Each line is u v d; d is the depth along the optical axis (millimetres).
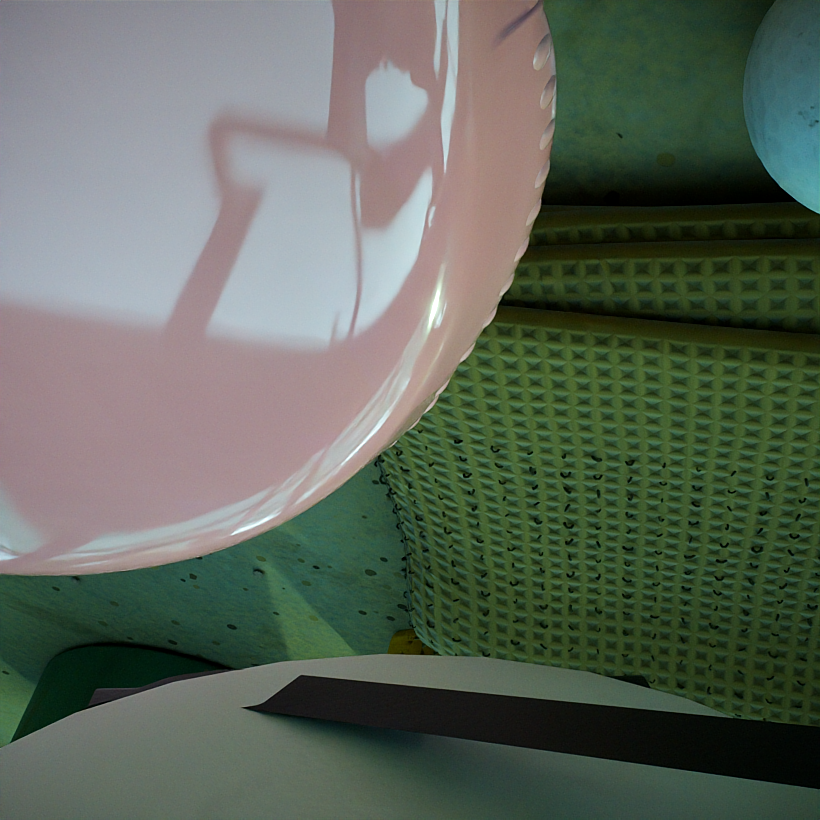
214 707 62
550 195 253
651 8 214
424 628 359
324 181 98
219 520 146
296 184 99
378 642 434
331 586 410
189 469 138
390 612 414
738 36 214
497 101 94
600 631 337
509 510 308
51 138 102
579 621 336
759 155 194
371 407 122
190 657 484
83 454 142
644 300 245
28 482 151
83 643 504
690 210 235
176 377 125
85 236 111
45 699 494
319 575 407
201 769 55
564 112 236
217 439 132
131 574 442
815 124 177
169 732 60
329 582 409
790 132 181
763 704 334
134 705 65
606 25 219
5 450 146
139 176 103
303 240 104
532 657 346
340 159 96
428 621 355
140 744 59
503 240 110
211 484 140
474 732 50
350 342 114
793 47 178
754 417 256
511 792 52
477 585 337
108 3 90
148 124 98
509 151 100
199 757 56
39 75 97
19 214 111
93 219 109
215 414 128
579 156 243
